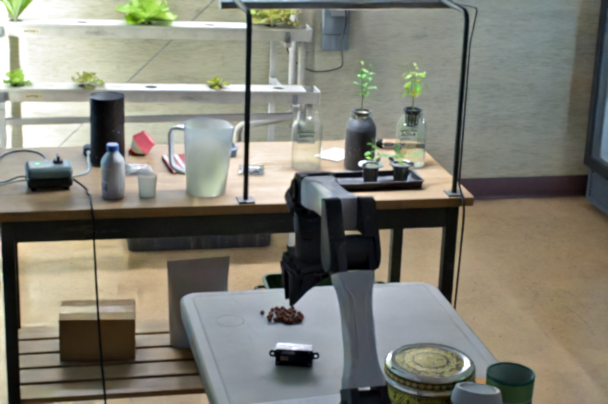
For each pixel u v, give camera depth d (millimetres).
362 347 2125
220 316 2816
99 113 3593
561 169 6145
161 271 5077
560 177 6154
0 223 3292
